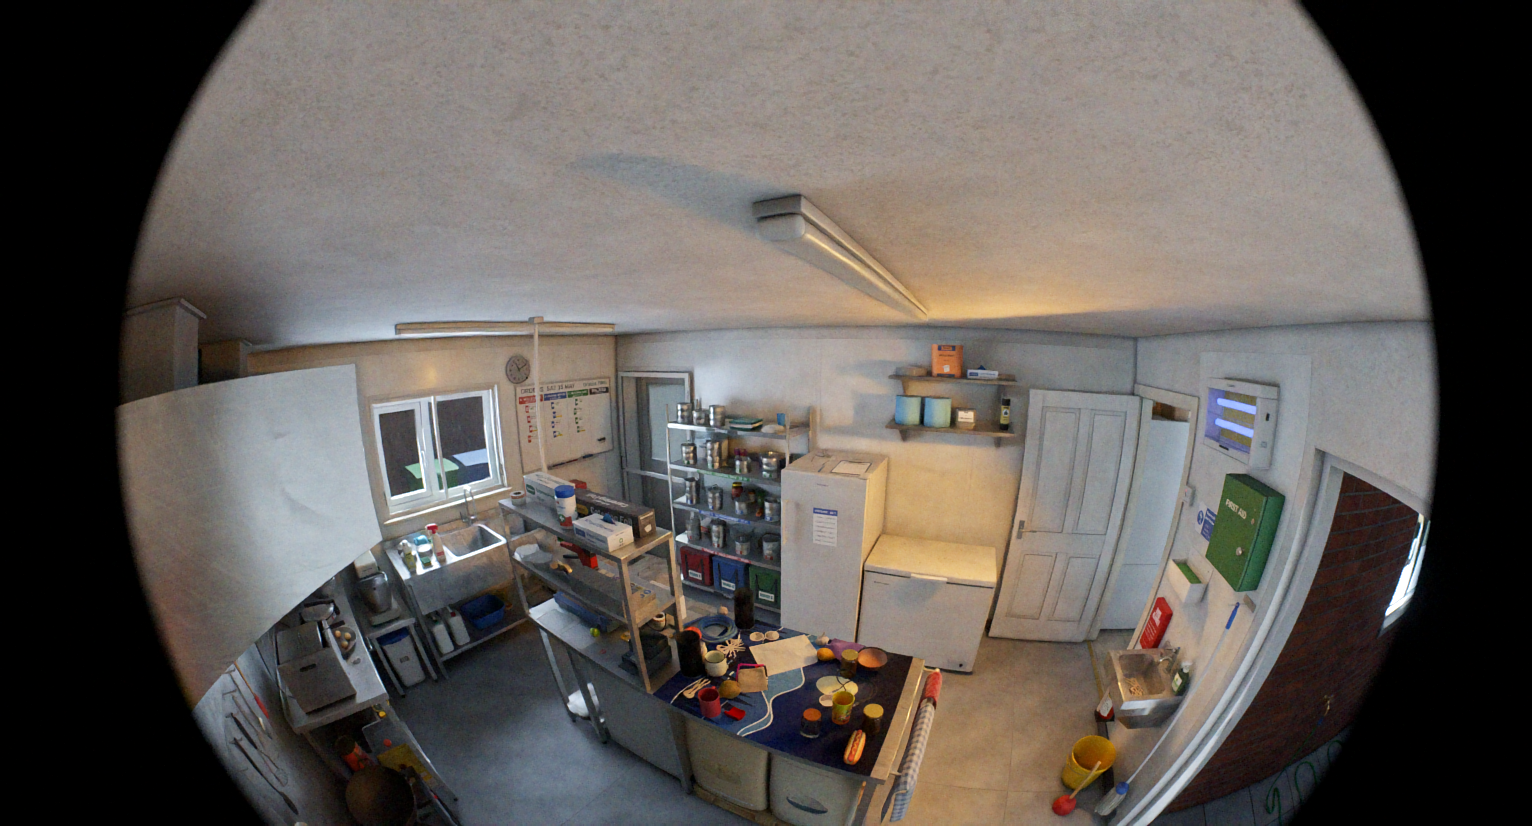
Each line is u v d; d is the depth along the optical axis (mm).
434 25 100
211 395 129
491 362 2976
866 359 3133
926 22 158
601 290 1195
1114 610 2399
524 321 1995
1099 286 834
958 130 285
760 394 3574
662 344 3995
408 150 218
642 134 306
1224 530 872
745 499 3367
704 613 1957
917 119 278
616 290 1218
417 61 122
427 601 1898
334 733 803
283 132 86
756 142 338
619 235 626
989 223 527
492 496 3016
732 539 3656
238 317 393
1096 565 2354
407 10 76
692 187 447
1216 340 1147
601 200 459
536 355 1843
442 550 2118
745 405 3653
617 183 412
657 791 1492
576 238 614
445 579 2057
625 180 406
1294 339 568
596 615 1782
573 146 306
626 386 4359
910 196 462
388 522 2084
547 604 1887
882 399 3114
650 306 1717
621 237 639
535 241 595
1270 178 135
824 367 3291
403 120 174
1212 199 237
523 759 1481
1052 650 2421
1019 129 260
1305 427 513
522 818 1062
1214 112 118
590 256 750
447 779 1092
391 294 766
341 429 331
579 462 3931
